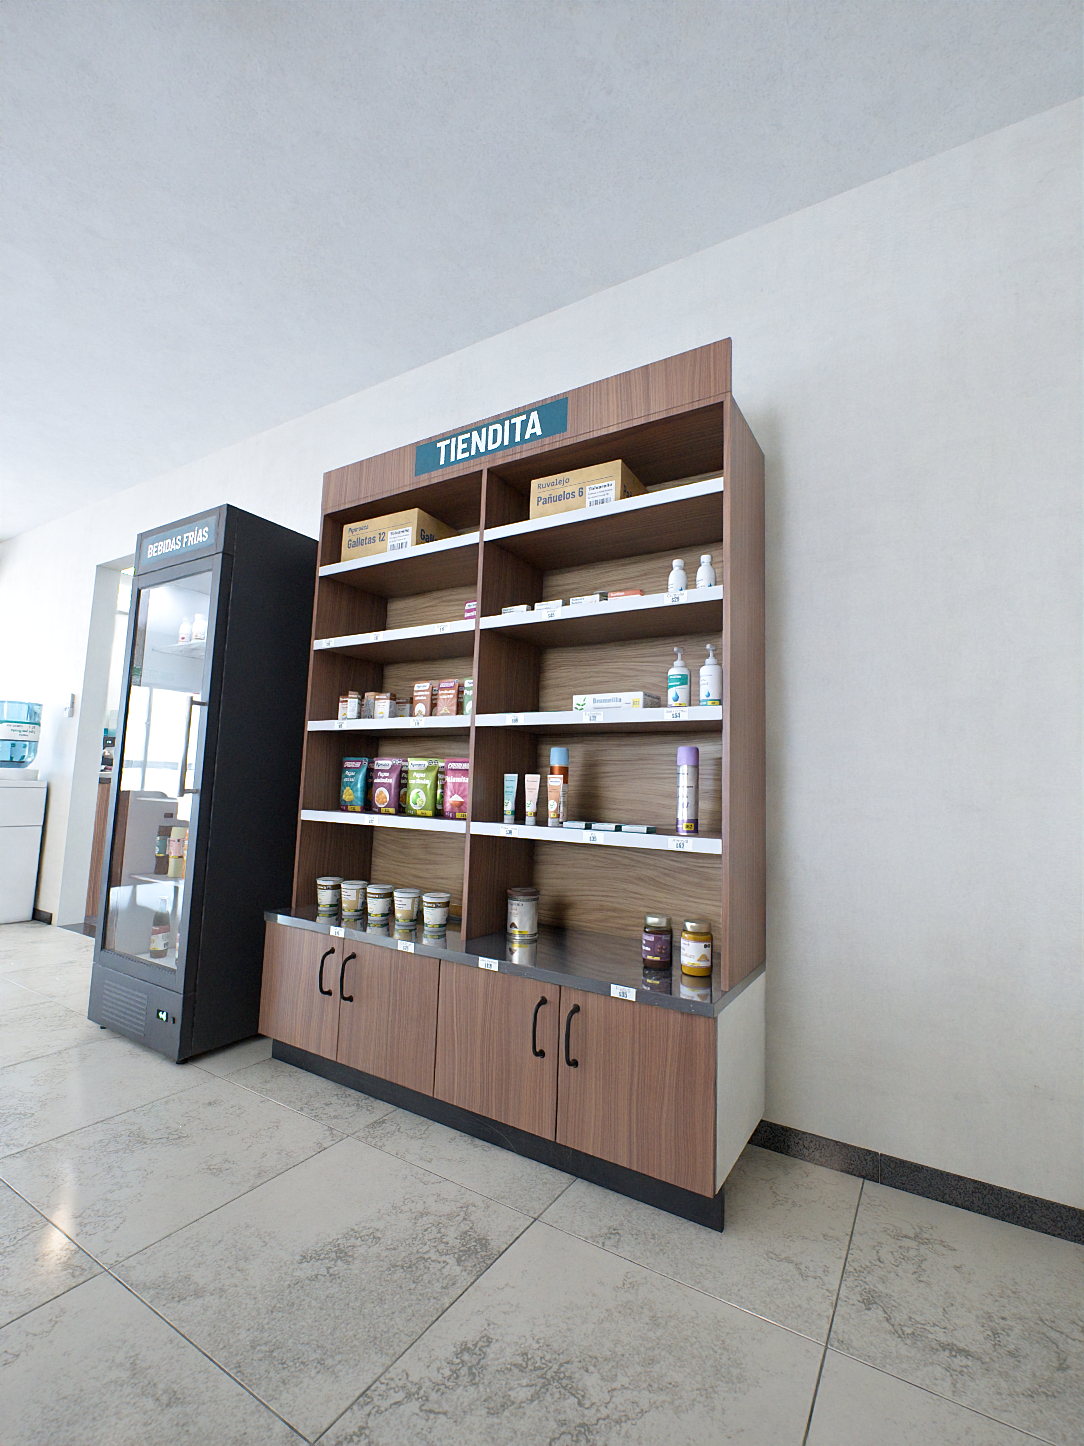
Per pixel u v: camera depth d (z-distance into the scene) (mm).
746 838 1652
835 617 1807
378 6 1493
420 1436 938
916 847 1645
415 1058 1812
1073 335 1586
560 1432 951
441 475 2144
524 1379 1036
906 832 1660
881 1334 1144
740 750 1626
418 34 1548
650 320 2224
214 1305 1160
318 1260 1280
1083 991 1445
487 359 2601
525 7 1487
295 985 2100
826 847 1755
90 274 2333
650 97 1675
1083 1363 1092
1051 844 1503
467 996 1742
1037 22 1476
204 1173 1549
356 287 2362
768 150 1804
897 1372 1068
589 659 2177
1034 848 1519
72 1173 1527
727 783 1540
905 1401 1015
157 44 1583
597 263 2219
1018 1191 1465
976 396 1683
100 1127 1732
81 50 1600
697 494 1658
